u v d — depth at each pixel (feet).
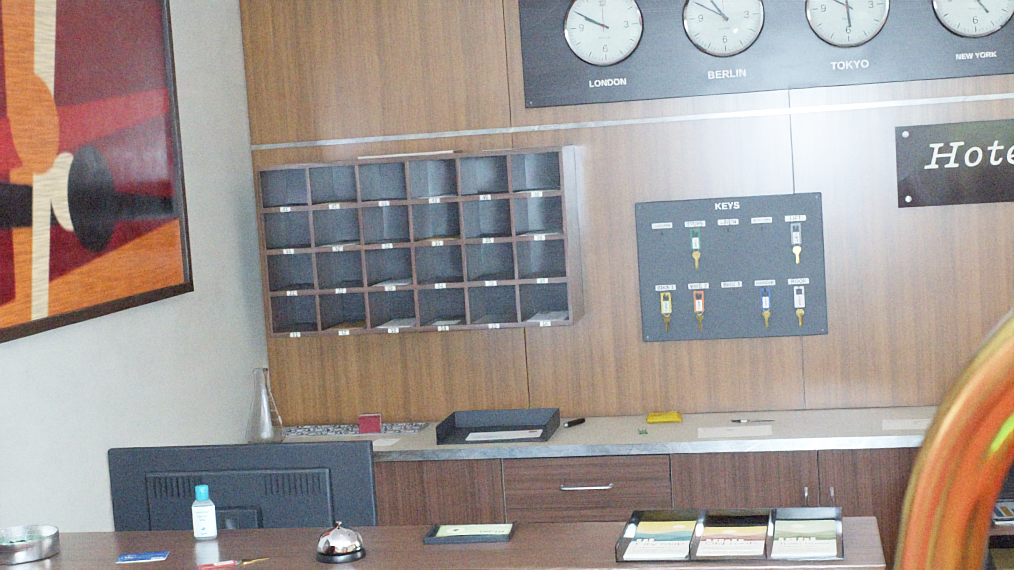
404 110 15.817
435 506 14.699
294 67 15.986
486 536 8.708
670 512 14.287
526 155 15.605
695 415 15.469
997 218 14.853
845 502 13.983
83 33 12.377
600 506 14.403
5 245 11.003
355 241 15.796
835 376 15.283
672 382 15.587
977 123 14.706
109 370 12.643
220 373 15.023
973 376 2.072
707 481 14.195
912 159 14.848
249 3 16.006
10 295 11.038
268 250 15.393
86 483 12.146
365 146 15.930
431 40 15.694
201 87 14.902
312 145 16.019
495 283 15.001
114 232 12.757
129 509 9.982
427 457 14.627
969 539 2.151
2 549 8.919
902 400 15.187
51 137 11.760
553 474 14.456
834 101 15.024
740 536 8.409
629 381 15.667
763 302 15.224
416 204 15.284
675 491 14.259
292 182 16.085
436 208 15.830
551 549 8.473
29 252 11.339
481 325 15.069
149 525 9.917
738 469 14.132
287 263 16.015
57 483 11.681
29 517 11.241
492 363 15.911
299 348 16.278
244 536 9.234
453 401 16.027
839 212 15.119
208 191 14.948
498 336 15.871
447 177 15.777
